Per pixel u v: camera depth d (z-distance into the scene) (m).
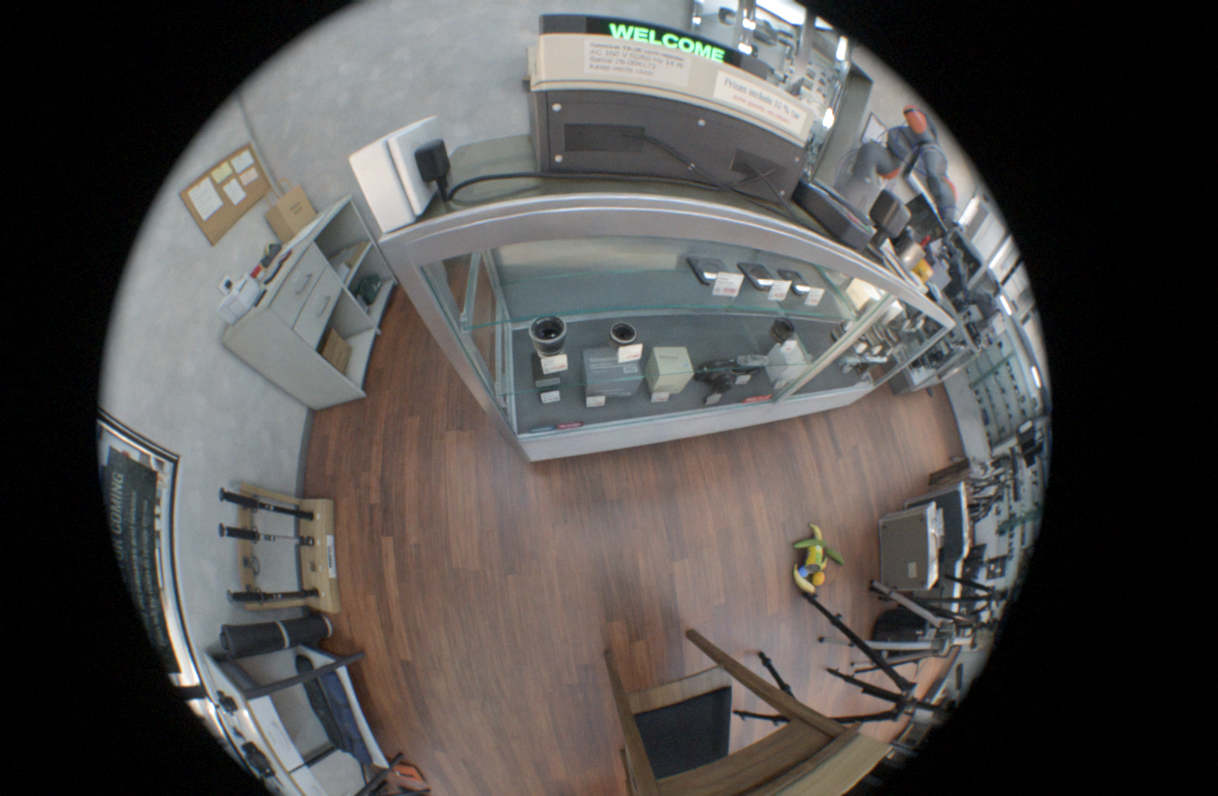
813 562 0.757
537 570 0.891
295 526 0.842
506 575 0.882
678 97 0.118
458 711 0.635
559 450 0.891
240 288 0.391
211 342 0.381
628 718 0.368
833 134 0.506
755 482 0.994
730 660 0.492
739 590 0.833
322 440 1.066
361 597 0.802
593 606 0.841
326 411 1.128
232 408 0.539
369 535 0.910
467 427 1.091
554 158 0.185
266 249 0.549
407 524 0.938
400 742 0.494
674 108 0.128
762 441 1.060
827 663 0.606
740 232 0.217
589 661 0.756
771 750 0.133
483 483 1.007
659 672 0.726
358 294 1.164
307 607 0.721
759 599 0.809
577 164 0.194
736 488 0.988
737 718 0.578
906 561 0.572
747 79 0.073
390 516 0.946
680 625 0.799
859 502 0.919
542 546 0.924
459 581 0.866
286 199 0.502
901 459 0.985
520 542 0.928
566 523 0.955
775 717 0.418
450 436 1.077
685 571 0.878
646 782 0.160
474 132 0.753
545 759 0.544
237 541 0.441
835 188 0.610
